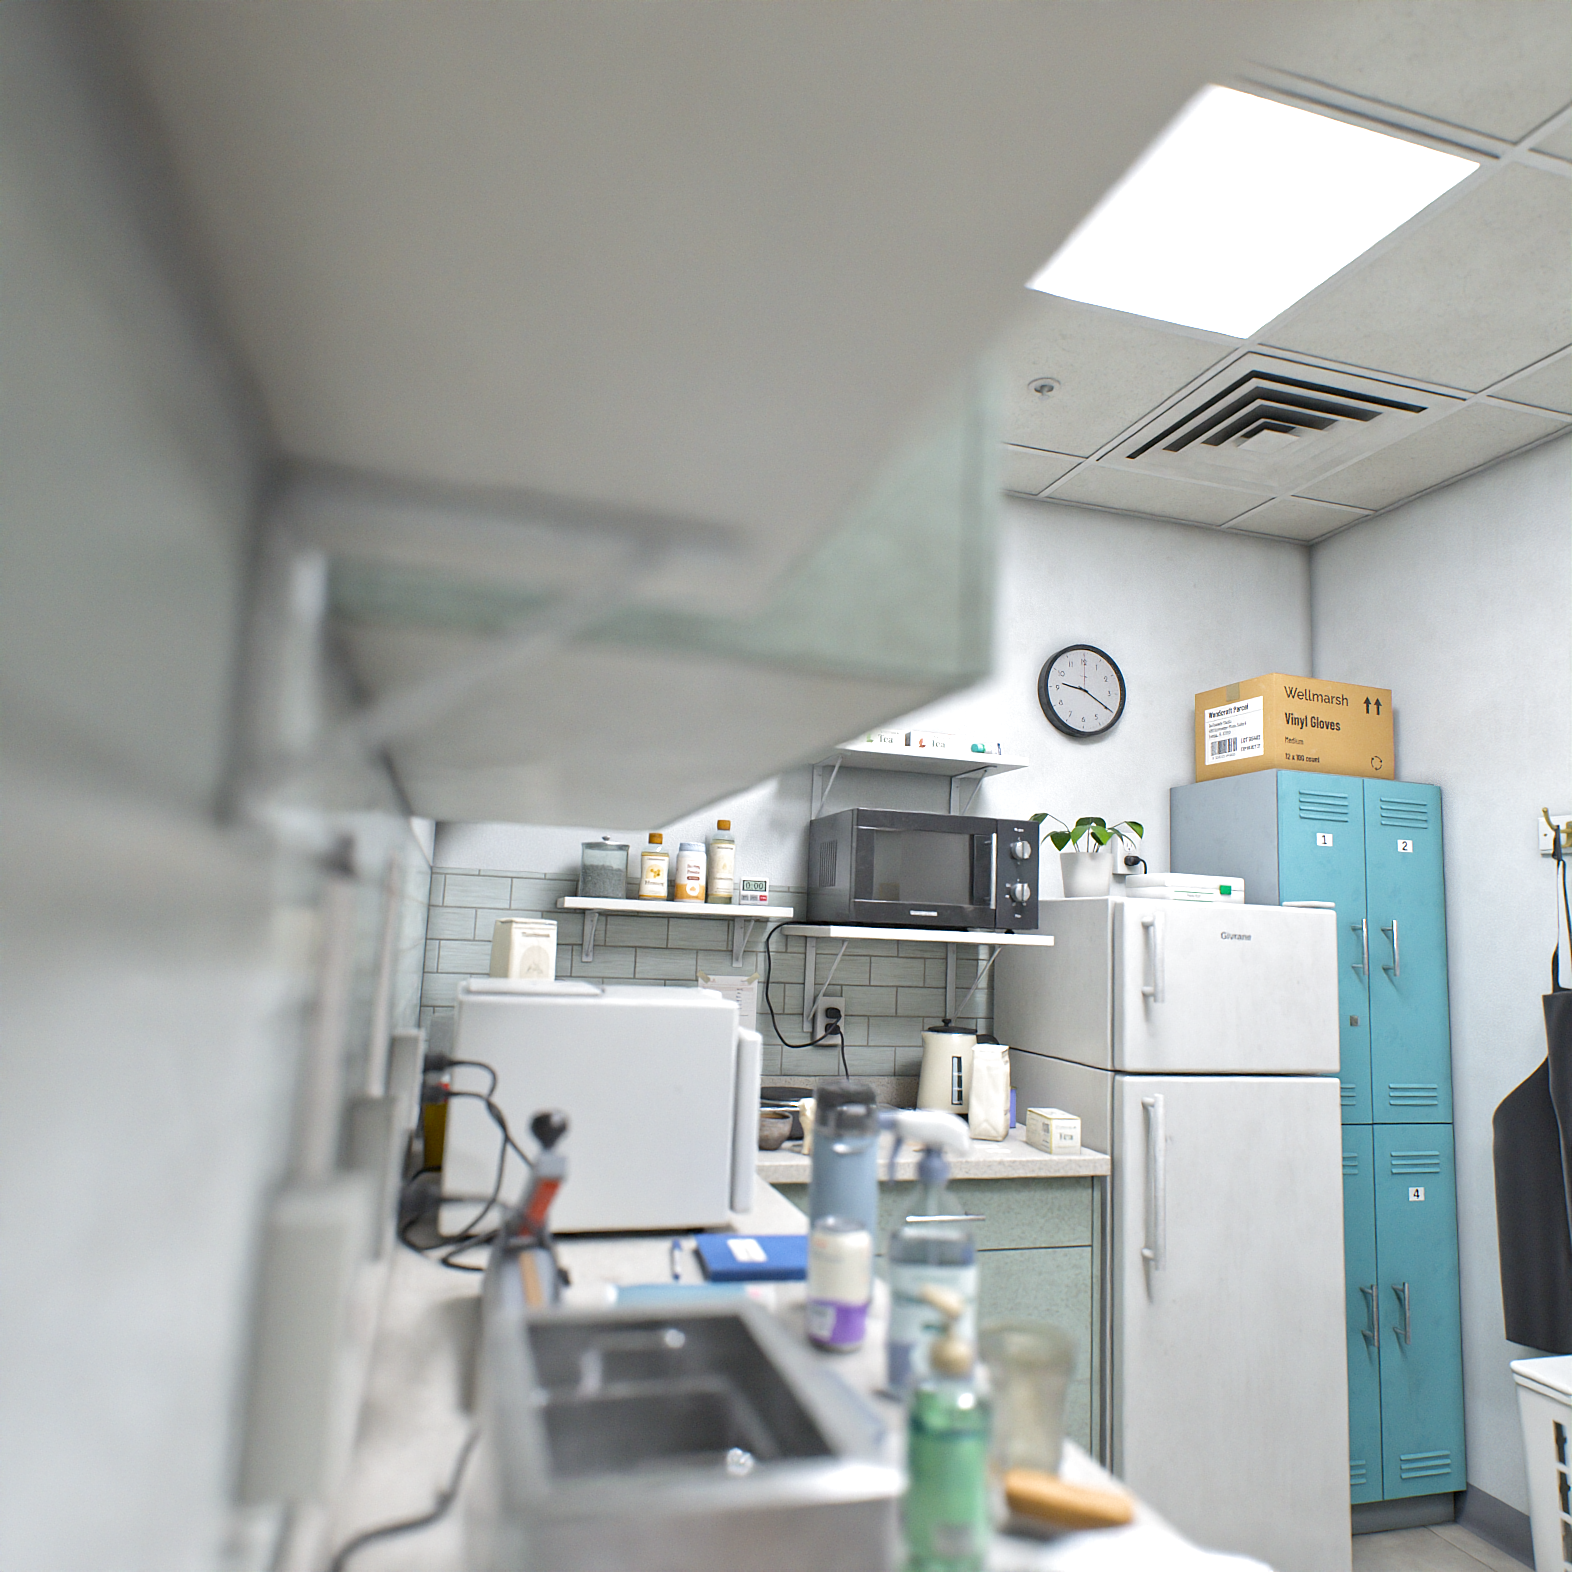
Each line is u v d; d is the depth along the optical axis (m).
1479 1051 2.707
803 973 2.781
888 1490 0.516
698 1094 1.569
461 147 0.196
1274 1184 2.354
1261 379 2.432
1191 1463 2.222
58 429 0.178
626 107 0.185
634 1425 0.721
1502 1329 2.592
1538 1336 2.397
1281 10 0.160
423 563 0.427
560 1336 0.714
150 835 0.228
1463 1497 2.651
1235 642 3.283
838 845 2.570
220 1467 0.371
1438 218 1.885
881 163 0.195
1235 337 2.255
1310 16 0.161
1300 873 2.707
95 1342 0.218
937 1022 2.870
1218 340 2.284
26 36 0.156
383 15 0.168
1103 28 0.165
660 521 0.372
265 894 0.367
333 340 0.264
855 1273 1.155
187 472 0.260
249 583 0.332
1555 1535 2.090
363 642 0.522
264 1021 0.386
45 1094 0.180
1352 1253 2.622
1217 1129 2.330
